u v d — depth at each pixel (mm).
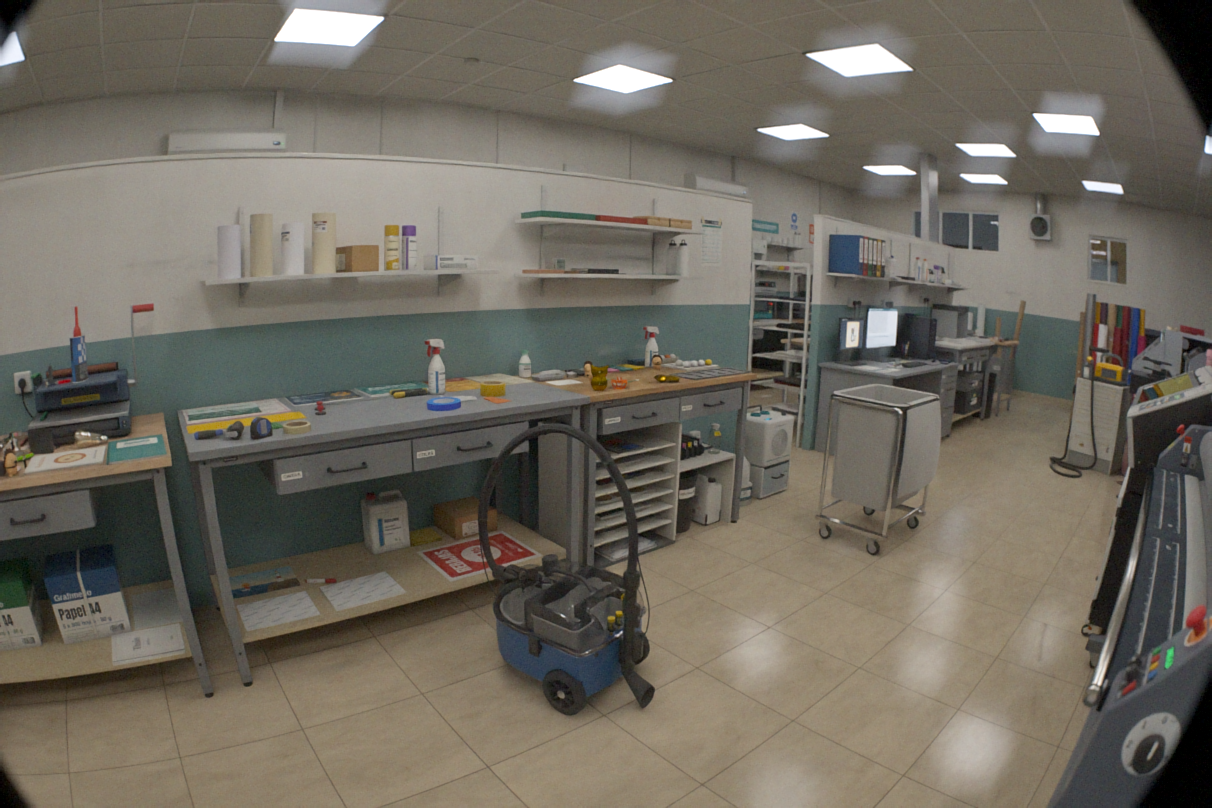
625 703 2080
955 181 7758
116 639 1820
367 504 2766
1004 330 8230
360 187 2666
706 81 4721
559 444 3168
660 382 3196
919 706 1926
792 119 5706
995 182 7191
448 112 5563
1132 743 523
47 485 1471
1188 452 1579
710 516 3680
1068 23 2198
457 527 2980
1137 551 1078
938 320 6431
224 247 2198
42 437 1621
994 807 1351
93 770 1337
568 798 1621
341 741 1788
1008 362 7928
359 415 2301
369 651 2325
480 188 3033
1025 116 4116
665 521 3405
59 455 1612
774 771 1701
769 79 4498
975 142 5411
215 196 2275
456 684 2160
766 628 2552
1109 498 3798
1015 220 7796
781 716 1970
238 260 2251
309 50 3694
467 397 2585
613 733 1920
